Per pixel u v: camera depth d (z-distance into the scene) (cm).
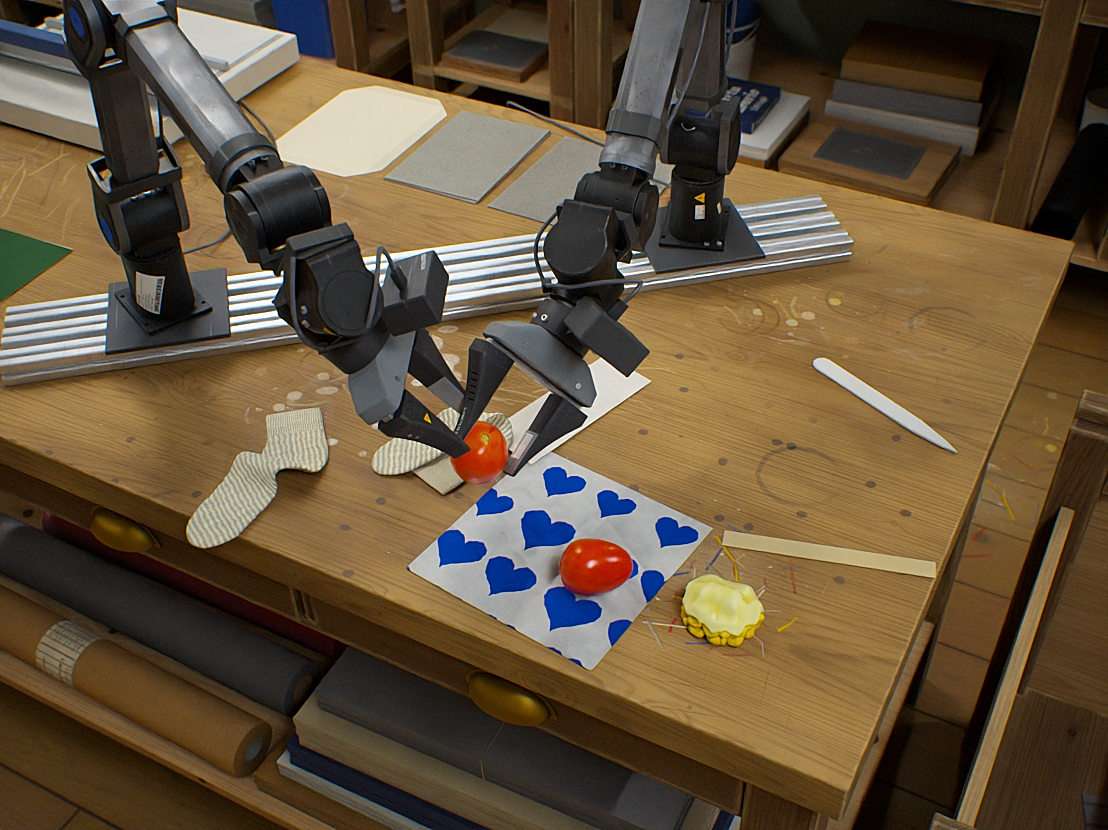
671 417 135.9
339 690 164.2
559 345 118.4
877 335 146.1
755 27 326.3
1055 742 186.6
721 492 127.1
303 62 202.7
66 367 142.3
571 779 153.6
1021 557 238.2
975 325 147.1
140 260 138.7
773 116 310.2
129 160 129.4
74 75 189.5
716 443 132.7
